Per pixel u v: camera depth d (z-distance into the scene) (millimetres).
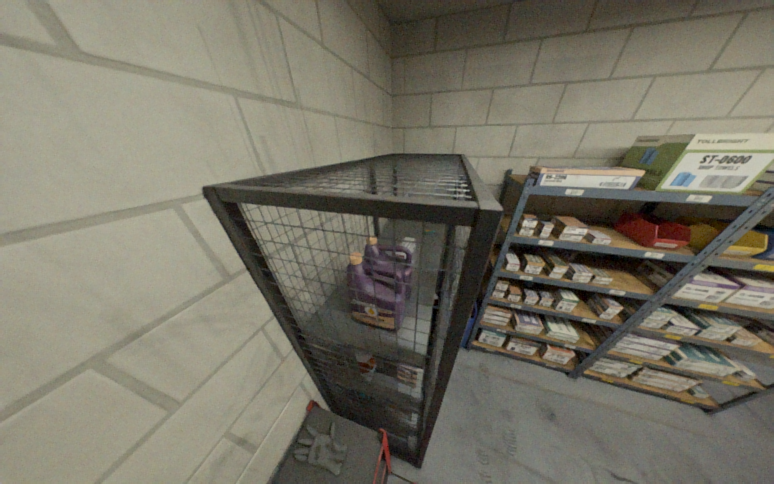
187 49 327
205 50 350
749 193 812
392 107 1340
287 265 612
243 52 409
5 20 198
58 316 248
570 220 1100
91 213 260
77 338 264
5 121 203
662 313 1147
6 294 216
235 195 351
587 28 927
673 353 1303
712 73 890
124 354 307
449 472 1169
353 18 768
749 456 1219
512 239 1146
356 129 909
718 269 1068
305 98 588
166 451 376
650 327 1213
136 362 320
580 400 1488
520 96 1120
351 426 785
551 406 1457
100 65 253
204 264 395
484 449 1255
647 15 860
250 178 437
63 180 238
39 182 225
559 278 1210
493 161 1334
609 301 1238
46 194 229
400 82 1251
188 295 376
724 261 902
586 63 984
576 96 1055
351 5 746
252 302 511
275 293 532
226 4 370
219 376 455
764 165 725
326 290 810
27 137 215
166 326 351
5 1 197
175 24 310
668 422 1369
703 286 1000
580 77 1014
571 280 1192
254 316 522
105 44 253
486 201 256
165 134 316
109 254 280
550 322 1539
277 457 690
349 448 728
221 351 451
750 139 703
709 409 1417
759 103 896
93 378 281
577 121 1106
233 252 446
